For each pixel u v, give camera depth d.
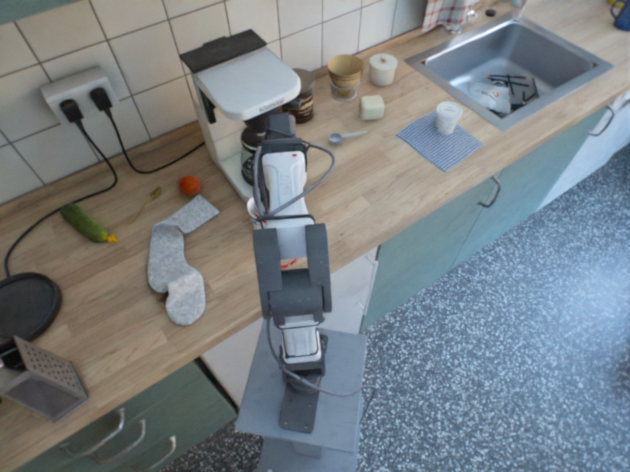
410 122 1.262
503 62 1.698
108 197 1.112
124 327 0.902
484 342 1.803
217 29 1.073
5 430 0.787
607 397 1.666
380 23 1.388
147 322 0.908
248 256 1.000
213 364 1.043
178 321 0.900
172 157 1.193
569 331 1.825
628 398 1.662
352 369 0.862
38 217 1.077
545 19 1.584
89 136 1.075
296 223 0.513
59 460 0.921
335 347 0.888
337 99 1.322
